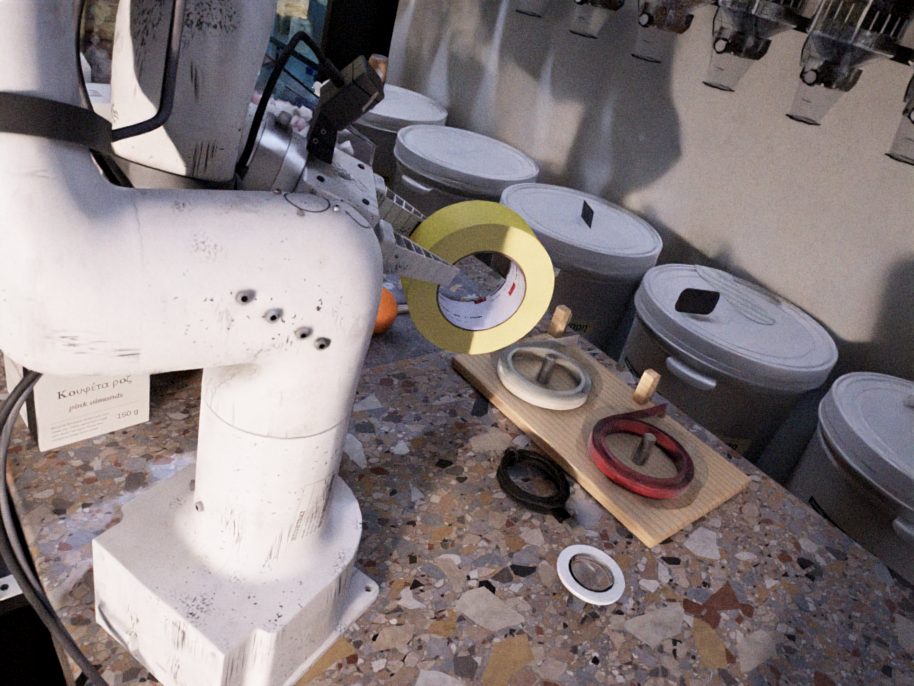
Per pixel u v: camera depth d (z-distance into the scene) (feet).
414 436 2.088
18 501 1.563
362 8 8.188
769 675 1.653
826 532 2.172
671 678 1.581
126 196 0.902
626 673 1.564
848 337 4.988
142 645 1.284
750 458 4.807
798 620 1.826
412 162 6.131
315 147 1.666
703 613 1.769
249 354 1.002
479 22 7.253
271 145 1.601
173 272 0.881
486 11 7.152
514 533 1.849
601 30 6.142
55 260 0.806
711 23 5.373
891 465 3.571
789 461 5.477
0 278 0.800
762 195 5.296
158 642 1.231
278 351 1.019
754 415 4.494
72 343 0.850
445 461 2.026
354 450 1.972
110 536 1.257
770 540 2.075
